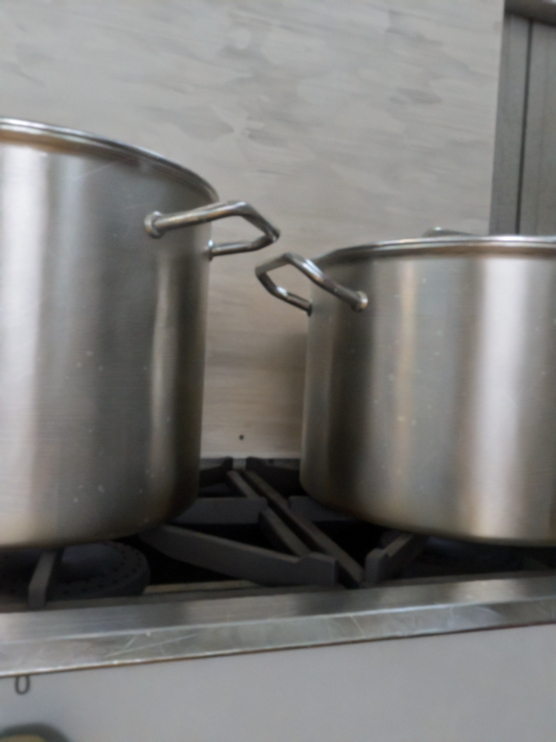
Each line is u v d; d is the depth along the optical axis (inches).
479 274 15.52
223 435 32.55
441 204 35.80
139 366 14.54
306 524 18.18
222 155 31.83
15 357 12.92
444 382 15.85
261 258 32.72
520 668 12.70
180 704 10.58
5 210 12.75
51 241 13.08
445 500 15.87
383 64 34.29
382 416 16.79
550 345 15.39
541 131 40.51
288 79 32.70
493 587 13.55
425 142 35.30
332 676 11.42
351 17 33.59
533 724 12.87
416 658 11.94
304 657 11.23
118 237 13.90
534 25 39.96
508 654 12.59
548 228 41.04
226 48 31.63
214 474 24.76
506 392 15.45
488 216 36.79
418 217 35.40
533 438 15.46
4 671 9.43
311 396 19.88
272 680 11.06
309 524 18.19
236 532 26.92
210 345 32.11
